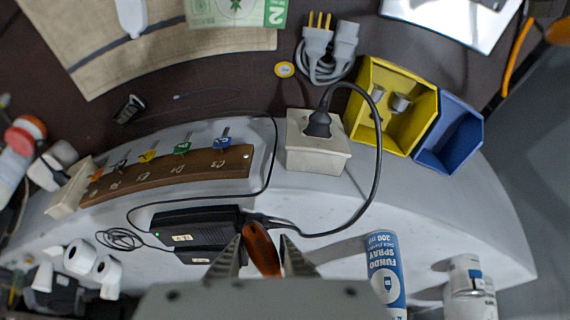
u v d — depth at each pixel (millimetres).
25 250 200
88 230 222
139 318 69
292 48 85
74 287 446
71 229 202
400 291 227
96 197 173
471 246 216
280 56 98
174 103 155
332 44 71
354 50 73
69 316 768
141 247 303
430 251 269
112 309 783
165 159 180
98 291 598
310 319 73
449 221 195
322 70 110
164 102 148
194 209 213
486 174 239
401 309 223
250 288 84
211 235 235
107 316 778
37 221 186
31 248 204
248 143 201
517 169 165
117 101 110
